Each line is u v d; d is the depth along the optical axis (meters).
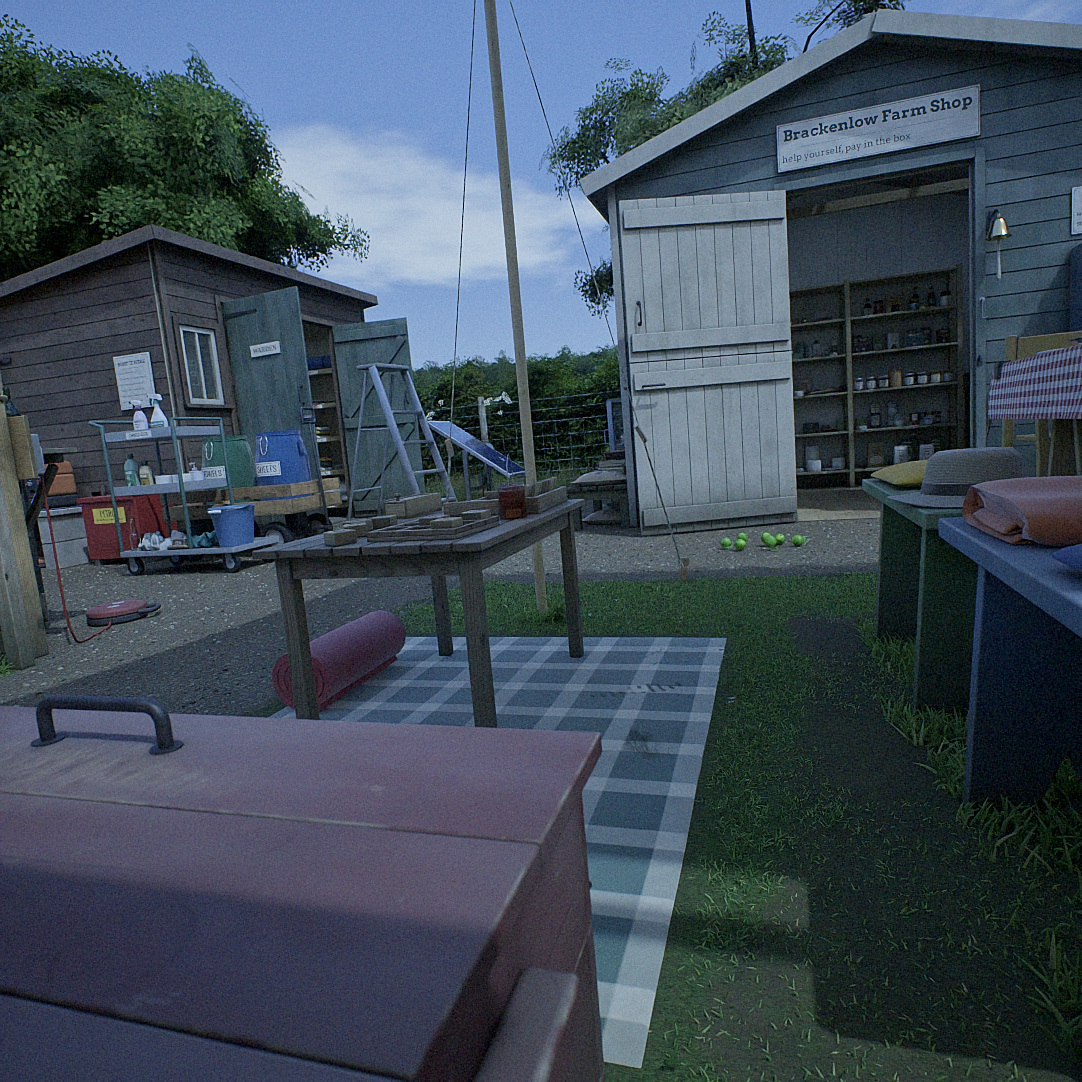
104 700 0.595
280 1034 0.283
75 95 14.568
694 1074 0.723
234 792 0.497
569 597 2.092
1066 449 1.752
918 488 1.743
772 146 4.272
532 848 0.397
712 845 1.116
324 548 1.455
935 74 3.976
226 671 2.299
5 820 0.485
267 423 5.878
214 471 5.155
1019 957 0.816
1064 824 1.041
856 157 4.132
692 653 2.062
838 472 6.387
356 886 0.376
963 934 0.883
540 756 0.512
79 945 0.348
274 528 4.940
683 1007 0.808
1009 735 1.112
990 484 1.107
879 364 6.453
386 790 0.481
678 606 2.640
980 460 1.381
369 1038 0.277
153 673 2.349
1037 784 1.110
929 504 1.386
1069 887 0.951
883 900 0.957
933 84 3.988
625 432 4.776
